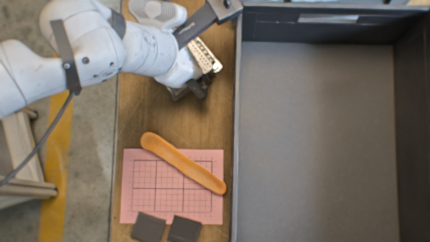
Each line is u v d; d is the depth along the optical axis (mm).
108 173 1618
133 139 870
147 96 884
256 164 850
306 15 865
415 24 785
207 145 868
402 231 812
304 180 845
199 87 791
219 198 848
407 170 796
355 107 868
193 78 785
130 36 613
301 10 745
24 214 1595
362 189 842
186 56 764
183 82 775
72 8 536
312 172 847
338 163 850
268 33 845
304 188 842
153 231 833
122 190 851
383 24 794
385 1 816
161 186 852
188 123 875
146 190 851
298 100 870
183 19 693
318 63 882
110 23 605
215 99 883
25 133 1502
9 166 1440
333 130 860
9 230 1586
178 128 874
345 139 858
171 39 707
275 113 866
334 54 885
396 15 755
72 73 523
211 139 870
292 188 842
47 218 1592
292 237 828
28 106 1580
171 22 688
